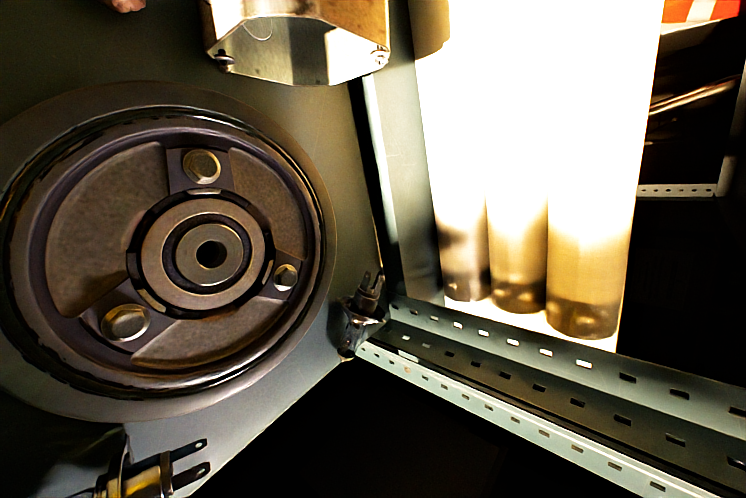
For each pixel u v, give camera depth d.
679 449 0.174
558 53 0.212
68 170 0.119
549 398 0.217
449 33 0.250
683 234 1.929
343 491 1.179
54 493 0.145
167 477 0.152
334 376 1.537
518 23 0.221
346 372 1.602
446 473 1.180
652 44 0.189
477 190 0.302
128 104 0.130
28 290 0.114
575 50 0.199
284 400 0.242
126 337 0.136
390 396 1.565
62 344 0.122
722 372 2.120
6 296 0.110
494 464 1.182
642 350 2.393
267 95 0.205
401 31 0.273
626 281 2.287
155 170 0.144
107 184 0.132
